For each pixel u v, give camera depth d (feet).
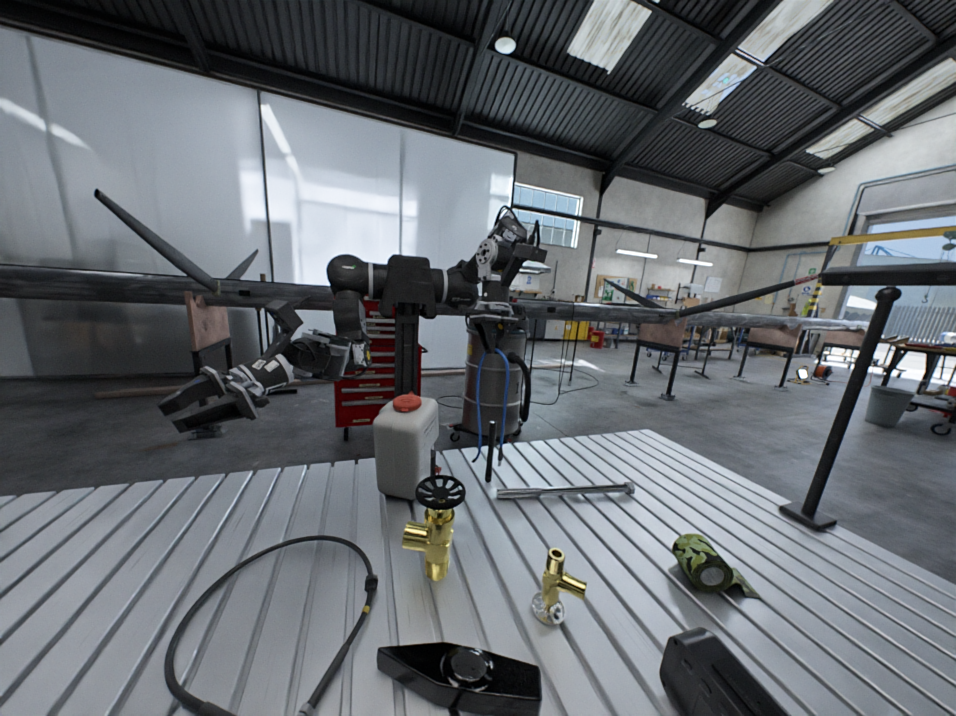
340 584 1.346
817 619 1.337
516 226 2.197
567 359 20.042
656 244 31.730
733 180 30.958
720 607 1.360
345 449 7.262
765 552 1.691
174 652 1.064
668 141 25.727
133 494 1.798
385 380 7.506
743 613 1.353
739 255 36.410
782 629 1.284
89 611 1.173
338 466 2.214
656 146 26.101
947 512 6.431
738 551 1.685
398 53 18.045
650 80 20.846
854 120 25.480
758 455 8.411
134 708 0.922
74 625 1.124
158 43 16.438
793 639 1.247
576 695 1.023
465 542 1.618
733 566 1.584
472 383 7.431
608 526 1.805
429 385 12.575
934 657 1.216
